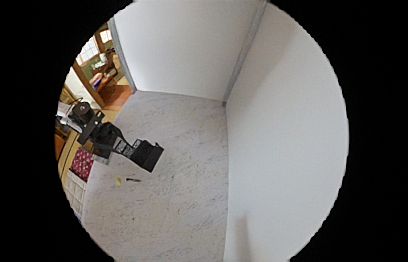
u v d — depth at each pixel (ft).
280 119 0.771
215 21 1.109
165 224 1.266
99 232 0.790
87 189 1.124
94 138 0.699
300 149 0.523
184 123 2.324
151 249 0.967
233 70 1.997
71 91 3.170
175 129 2.205
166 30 1.268
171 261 0.909
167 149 1.944
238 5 0.759
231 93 2.395
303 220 0.320
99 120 0.642
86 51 3.372
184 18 1.076
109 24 0.734
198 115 2.516
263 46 0.959
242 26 1.106
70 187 2.153
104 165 1.491
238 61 1.694
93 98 4.252
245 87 1.597
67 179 2.231
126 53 1.572
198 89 2.647
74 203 1.880
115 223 1.029
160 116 2.321
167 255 0.965
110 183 1.367
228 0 0.709
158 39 1.422
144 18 0.953
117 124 2.009
